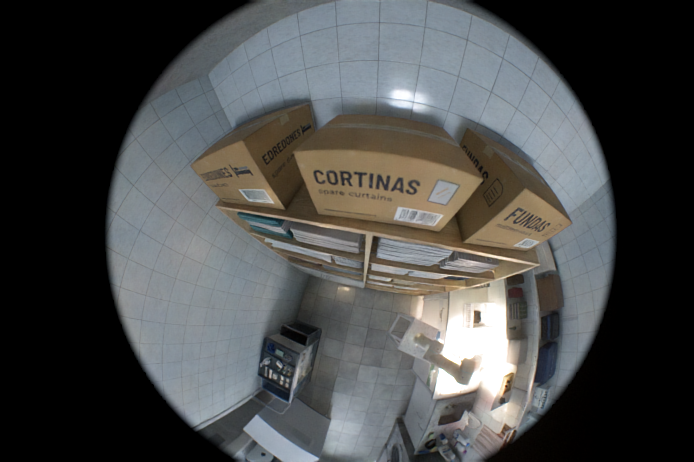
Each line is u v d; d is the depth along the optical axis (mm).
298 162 262
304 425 578
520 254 347
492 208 251
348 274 1396
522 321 565
